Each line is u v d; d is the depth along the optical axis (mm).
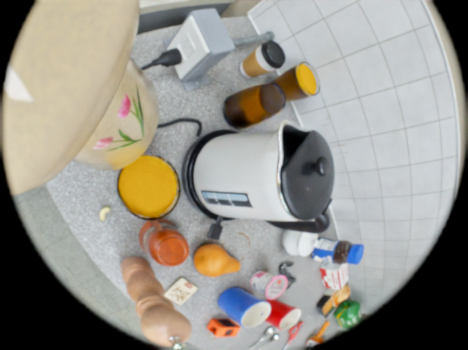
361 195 521
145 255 303
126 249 287
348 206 571
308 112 564
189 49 335
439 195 309
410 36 278
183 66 373
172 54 345
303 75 466
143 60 372
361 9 337
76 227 244
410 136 358
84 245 243
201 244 369
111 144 75
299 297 491
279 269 459
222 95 462
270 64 424
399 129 377
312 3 416
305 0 424
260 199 246
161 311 146
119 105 65
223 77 472
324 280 559
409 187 387
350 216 576
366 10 330
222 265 314
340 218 612
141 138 105
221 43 321
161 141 369
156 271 305
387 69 354
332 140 539
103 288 790
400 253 438
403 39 295
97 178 289
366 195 507
